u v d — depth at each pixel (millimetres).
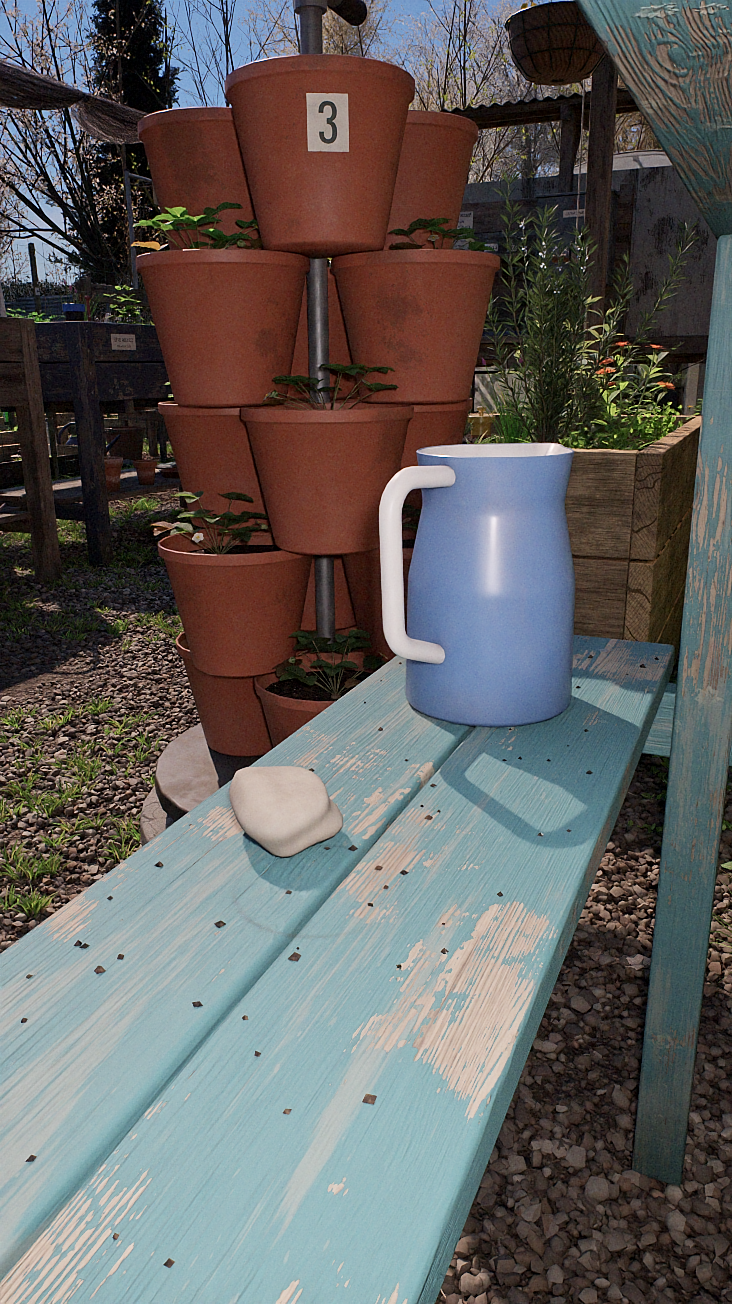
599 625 1542
